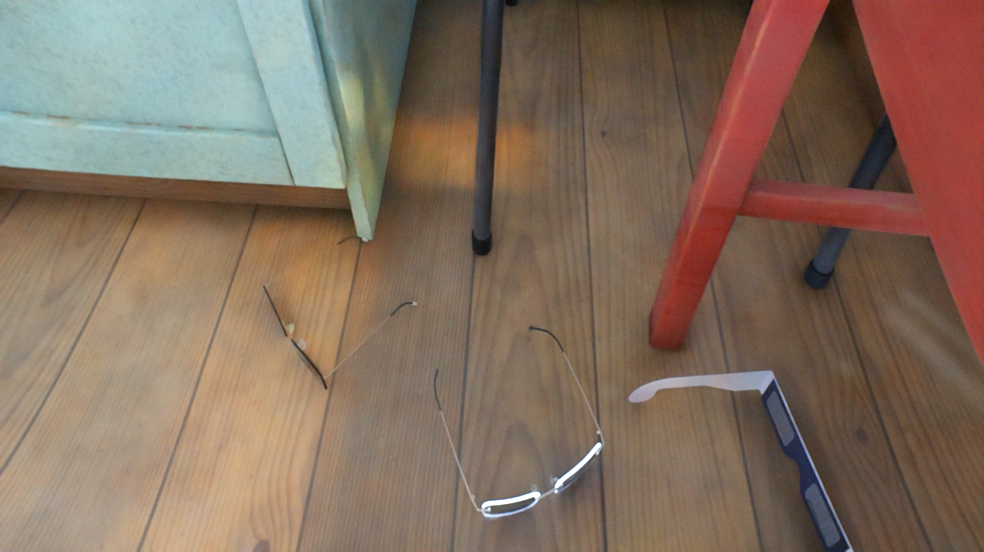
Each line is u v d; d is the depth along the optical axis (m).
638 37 0.911
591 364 0.621
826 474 0.563
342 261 0.691
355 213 0.676
